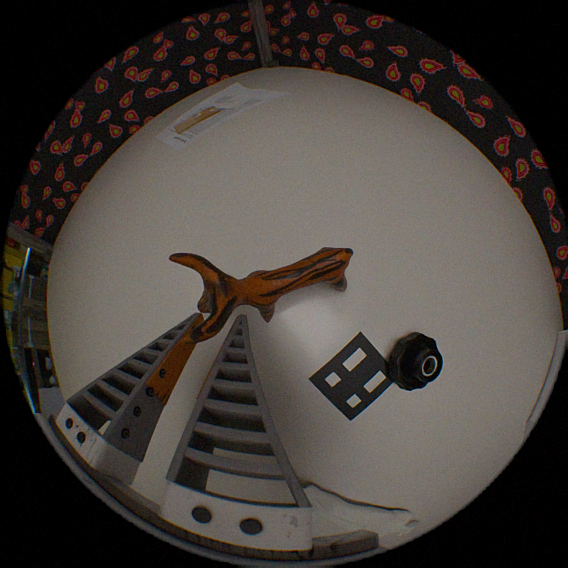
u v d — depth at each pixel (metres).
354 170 0.169
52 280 0.222
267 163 0.182
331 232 0.153
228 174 0.184
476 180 0.158
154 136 0.268
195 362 0.137
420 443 0.095
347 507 0.069
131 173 0.232
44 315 0.682
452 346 0.117
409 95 0.221
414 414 0.107
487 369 0.100
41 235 0.195
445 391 0.107
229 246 0.159
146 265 0.166
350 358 0.127
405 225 0.148
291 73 0.311
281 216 0.161
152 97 0.259
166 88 0.263
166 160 0.217
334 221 0.155
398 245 0.145
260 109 0.228
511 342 0.097
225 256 0.157
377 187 0.161
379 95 0.236
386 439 0.104
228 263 0.155
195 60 0.216
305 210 0.161
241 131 0.209
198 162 0.199
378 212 0.154
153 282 0.160
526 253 0.116
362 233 0.150
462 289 0.127
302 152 0.182
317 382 0.125
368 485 0.089
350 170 0.169
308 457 0.108
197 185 0.186
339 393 0.121
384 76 0.214
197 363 0.137
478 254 0.132
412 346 0.113
